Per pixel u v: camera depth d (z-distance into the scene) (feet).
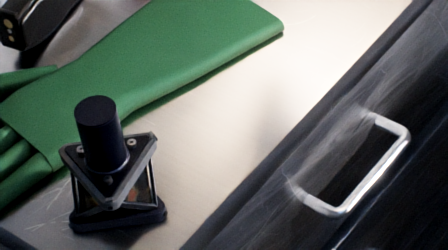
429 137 4.400
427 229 4.769
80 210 3.207
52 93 3.468
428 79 4.164
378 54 3.655
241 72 3.562
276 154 3.371
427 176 4.533
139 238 3.174
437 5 3.974
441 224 4.883
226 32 3.609
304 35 3.644
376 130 3.974
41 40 3.698
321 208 3.704
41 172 3.307
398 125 3.901
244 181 3.281
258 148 3.350
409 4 3.697
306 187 3.711
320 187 3.794
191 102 3.497
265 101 3.471
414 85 4.084
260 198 3.489
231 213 3.292
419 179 4.477
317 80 3.508
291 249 3.802
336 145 3.767
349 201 3.707
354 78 3.585
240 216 3.432
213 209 3.217
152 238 3.170
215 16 3.665
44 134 3.362
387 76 3.874
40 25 3.656
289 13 3.718
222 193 3.251
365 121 3.874
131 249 3.152
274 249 3.701
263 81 3.527
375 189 4.256
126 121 3.471
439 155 4.548
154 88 3.472
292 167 3.578
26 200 3.303
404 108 4.093
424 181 4.528
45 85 3.494
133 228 3.199
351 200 3.709
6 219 3.264
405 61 3.943
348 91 3.587
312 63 3.558
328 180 3.822
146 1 3.823
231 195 3.252
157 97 3.492
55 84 3.494
